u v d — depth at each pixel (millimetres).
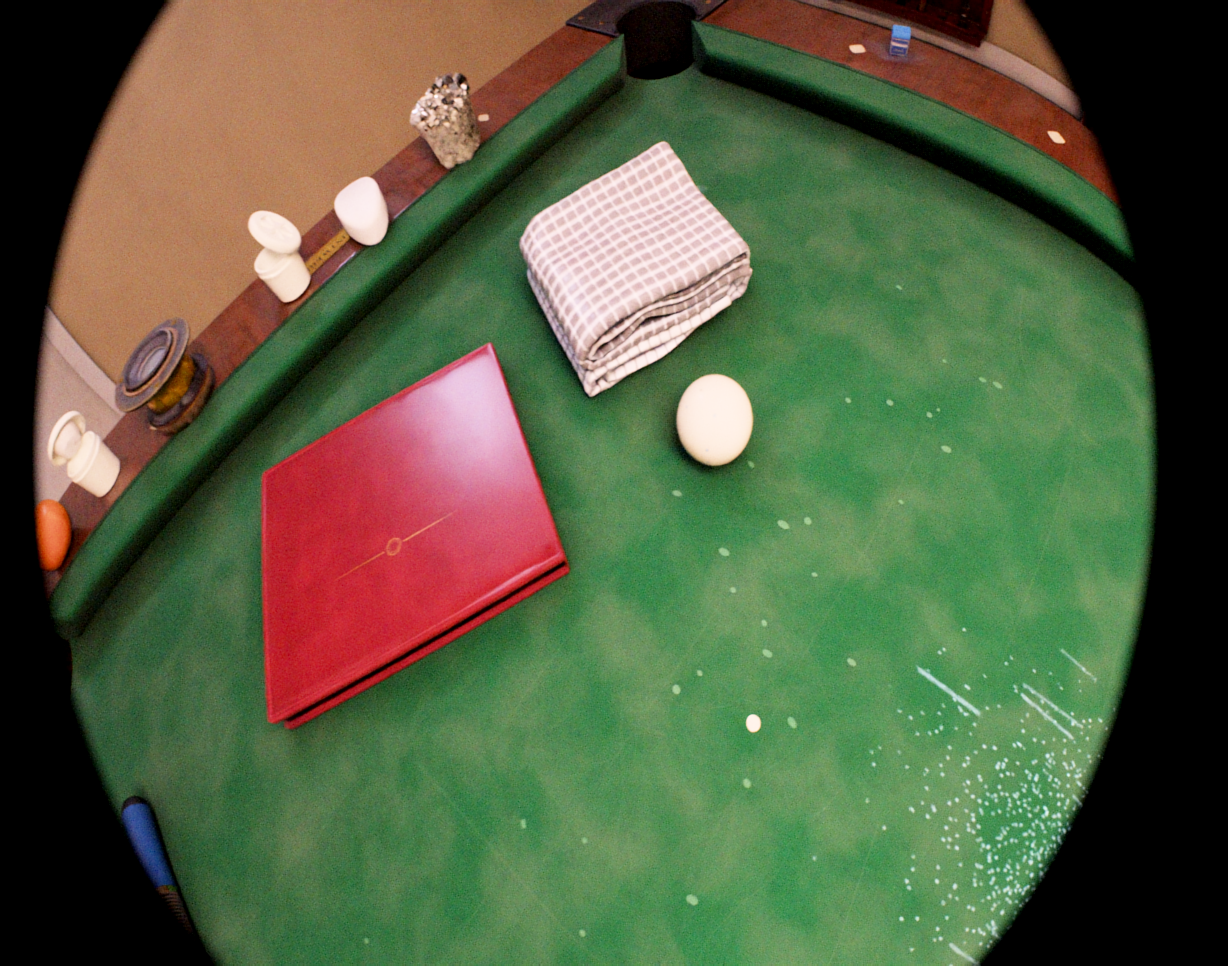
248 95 1335
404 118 1728
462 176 569
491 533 372
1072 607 292
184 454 454
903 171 506
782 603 336
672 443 408
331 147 1590
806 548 349
